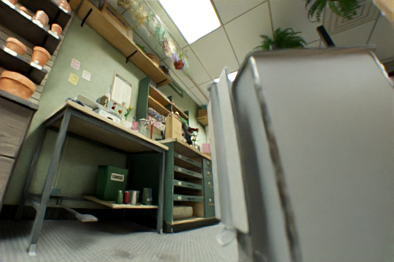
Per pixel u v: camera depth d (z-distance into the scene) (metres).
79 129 1.415
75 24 1.907
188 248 1.058
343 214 0.337
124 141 1.586
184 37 2.604
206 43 2.658
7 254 0.633
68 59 1.739
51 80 1.549
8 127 0.830
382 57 2.265
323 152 0.399
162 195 1.495
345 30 2.031
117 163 1.945
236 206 0.479
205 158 2.269
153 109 2.493
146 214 1.619
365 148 0.375
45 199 0.785
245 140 0.626
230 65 3.019
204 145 3.903
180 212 1.732
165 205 1.497
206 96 4.023
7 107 0.845
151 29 2.531
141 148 1.766
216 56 2.876
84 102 1.354
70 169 1.507
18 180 1.184
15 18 1.215
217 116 0.671
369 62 0.457
